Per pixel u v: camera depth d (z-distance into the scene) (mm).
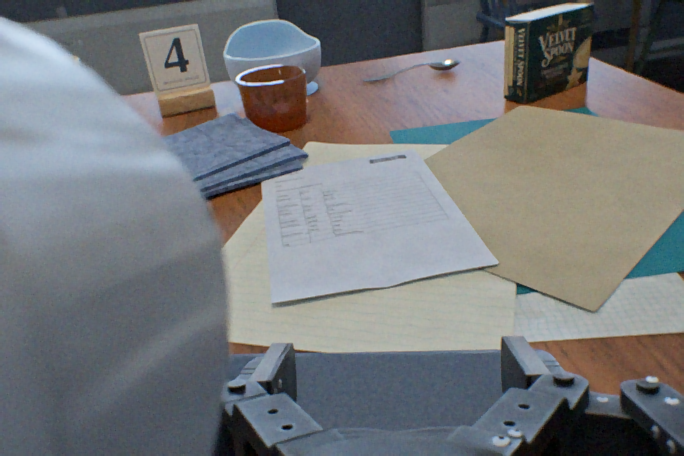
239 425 131
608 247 380
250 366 186
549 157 510
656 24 2648
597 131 552
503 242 398
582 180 467
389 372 253
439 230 419
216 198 510
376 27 2885
